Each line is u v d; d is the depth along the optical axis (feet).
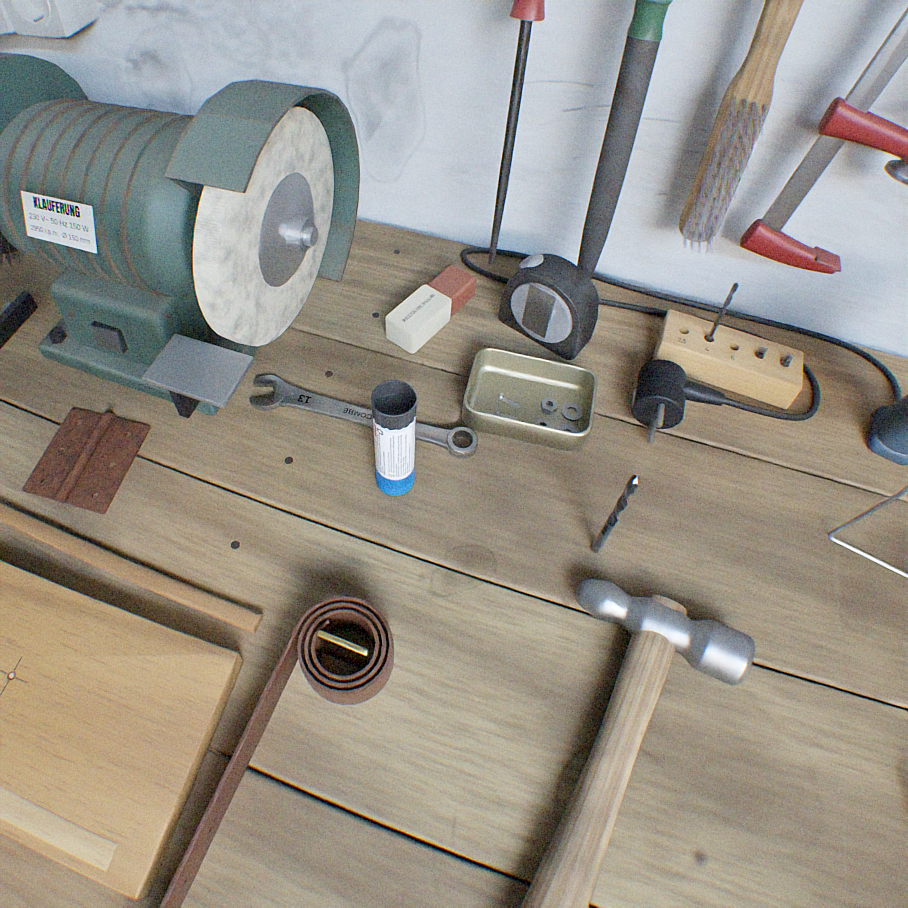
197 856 0.944
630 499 1.395
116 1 1.804
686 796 1.019
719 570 1.281
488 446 1.493
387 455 1.290
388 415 1.180
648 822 0.997
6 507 1.387
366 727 1.117
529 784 1.047
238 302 1.193
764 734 1.074
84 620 1.187
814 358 1.635
